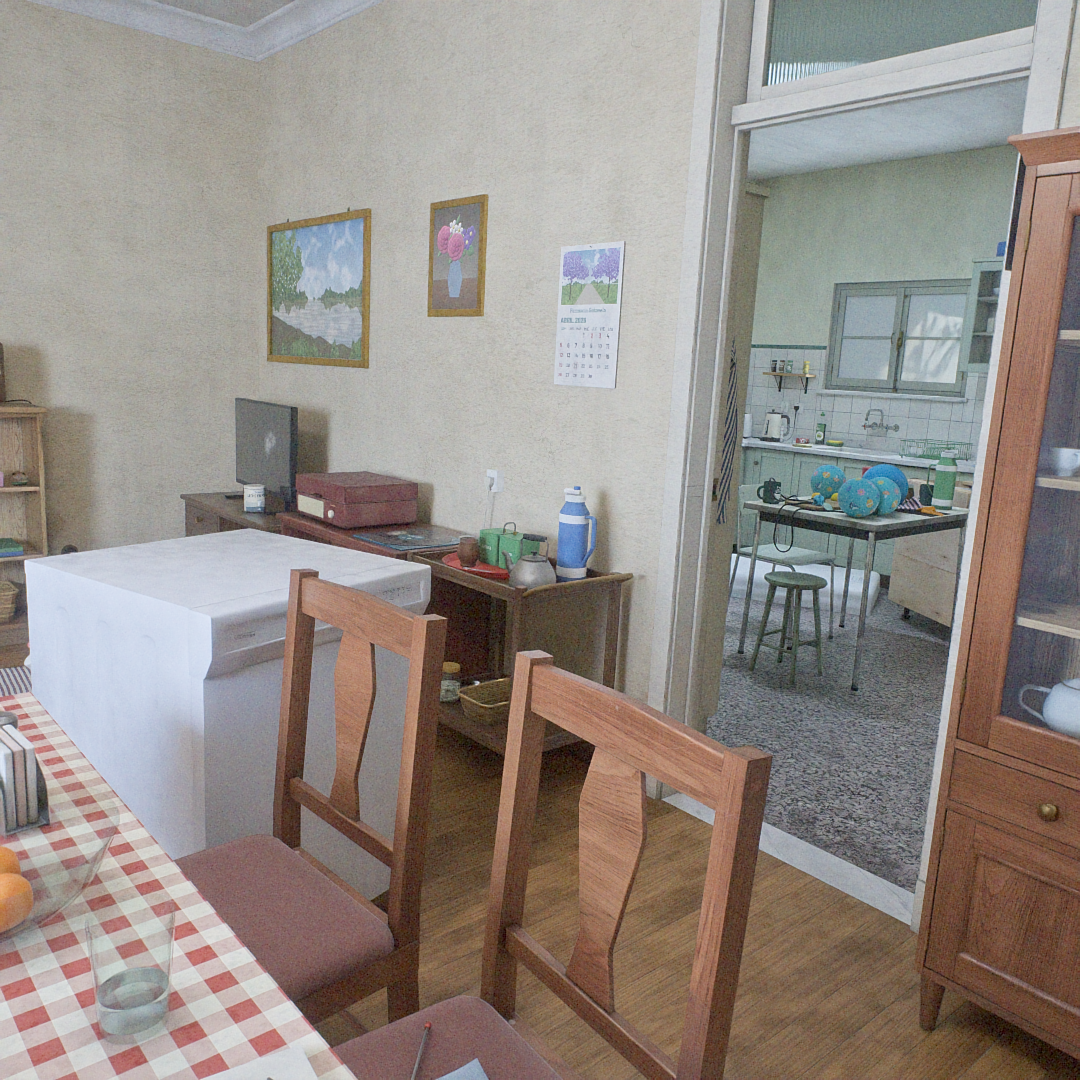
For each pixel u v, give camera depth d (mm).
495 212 3383
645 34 2785
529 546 3046
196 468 4863
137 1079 756
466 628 3439
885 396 6673
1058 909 1748
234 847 1678
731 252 2733
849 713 3863
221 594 1831
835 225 6908
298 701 1718
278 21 4364
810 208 7053
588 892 1176
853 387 6933
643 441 2925
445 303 3639
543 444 3287
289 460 4168
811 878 2565
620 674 3088
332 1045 1849
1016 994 1814
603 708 1143
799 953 2227
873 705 3975
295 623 1686
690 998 1016
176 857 1848
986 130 5642
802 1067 1857
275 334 4788
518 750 1272
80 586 1917
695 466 2814
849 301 6919
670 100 2734
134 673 1848
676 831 2788
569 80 3043
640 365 2909
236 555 2184
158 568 2016
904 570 5352
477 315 3485
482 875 2492
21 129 4096
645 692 3008
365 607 1535
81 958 901
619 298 2942
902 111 5344
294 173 4511
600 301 3006
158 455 4724
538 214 3209
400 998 1502
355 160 4080
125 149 4381
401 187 3827
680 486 2802
